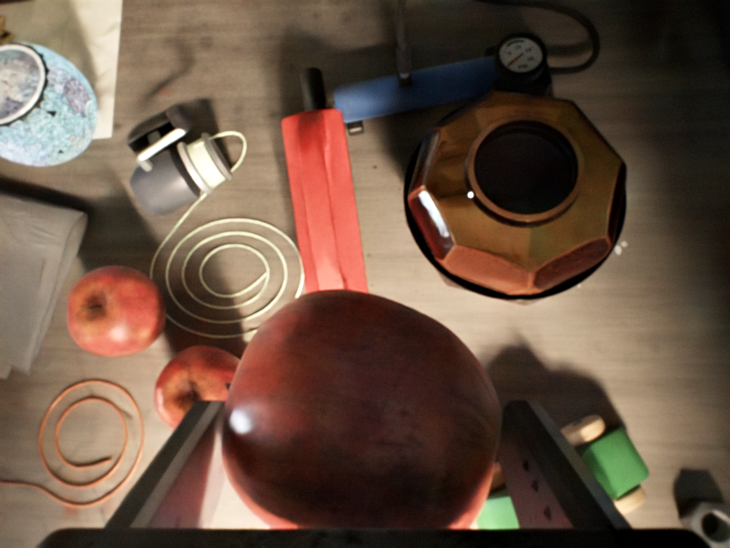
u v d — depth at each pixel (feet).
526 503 0.380
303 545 0.228
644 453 1.252
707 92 1.447
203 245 1.494
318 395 0.365
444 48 1.563
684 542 0.229
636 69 1.485
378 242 1.443
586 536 0.233
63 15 1.739
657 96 1.460
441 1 1.603
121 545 0.228
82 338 1.238
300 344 0.388
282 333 0.402
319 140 1.167
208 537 0.233
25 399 1.441
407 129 1.514
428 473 0.360
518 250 1.028
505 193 1.039
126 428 1.389
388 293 1.407
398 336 0.397
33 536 1.352
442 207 1.068
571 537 0.232
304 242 1.269
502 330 1.354
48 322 1.480
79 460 1.386
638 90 1.470
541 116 1.082
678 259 1.350
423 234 1.131
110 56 1.680
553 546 0.228
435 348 0.401
